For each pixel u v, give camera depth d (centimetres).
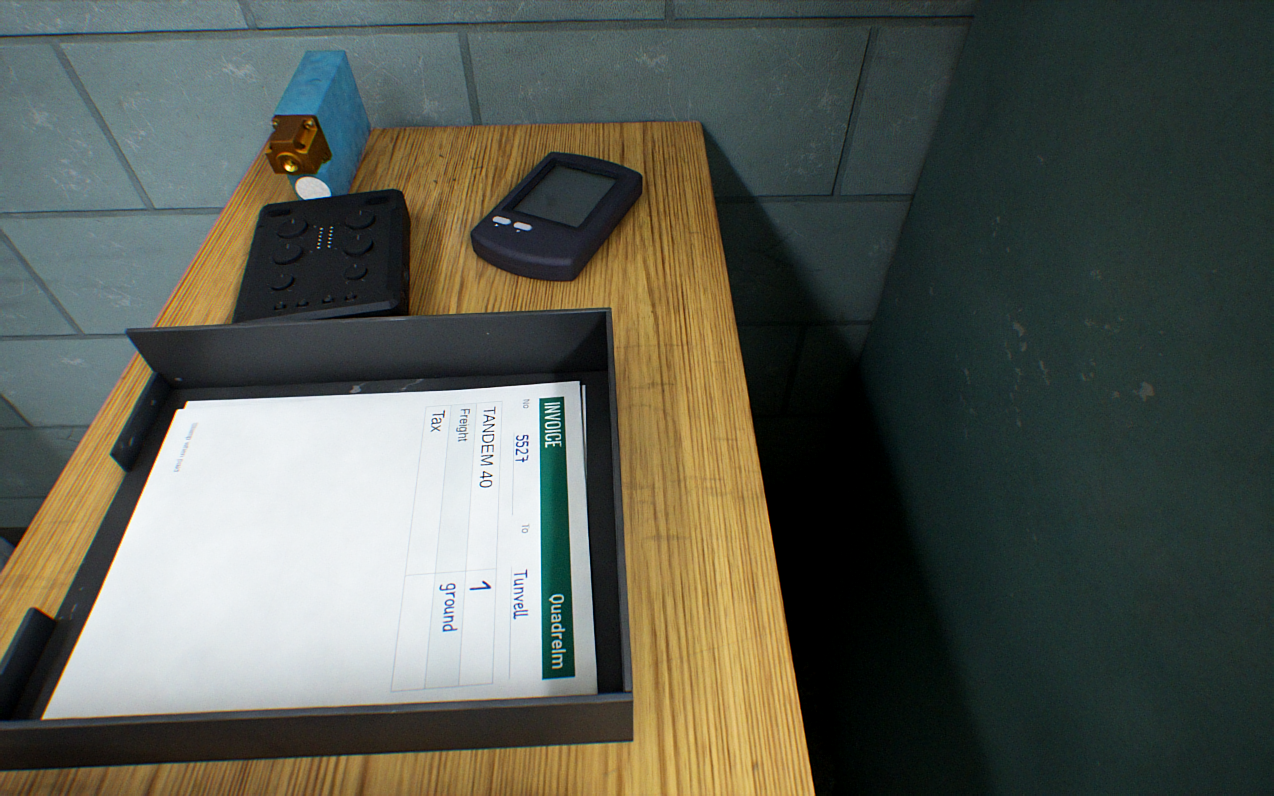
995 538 65.0
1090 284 51.1
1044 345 56.9
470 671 37.0
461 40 70.1
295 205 59.5
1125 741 48.1
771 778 34.0
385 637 38.2
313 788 33.9
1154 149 44.6
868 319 99.2
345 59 65.4
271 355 48.4
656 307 56.2
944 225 74.3
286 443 46.9
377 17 68.3
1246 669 38.5
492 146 72.7
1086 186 51.3
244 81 72.7
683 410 49.3
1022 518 60.5
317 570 40.8
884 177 82.4
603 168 65.2
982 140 66.0
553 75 72.9
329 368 49.6
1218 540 40.3
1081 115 51.6
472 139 73.7
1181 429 42.9
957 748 73.0
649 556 41.9
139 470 45.8
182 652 37.7
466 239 62.3
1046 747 57.3
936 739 78.0
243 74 72.2
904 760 87.2
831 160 80.7
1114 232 48.4
